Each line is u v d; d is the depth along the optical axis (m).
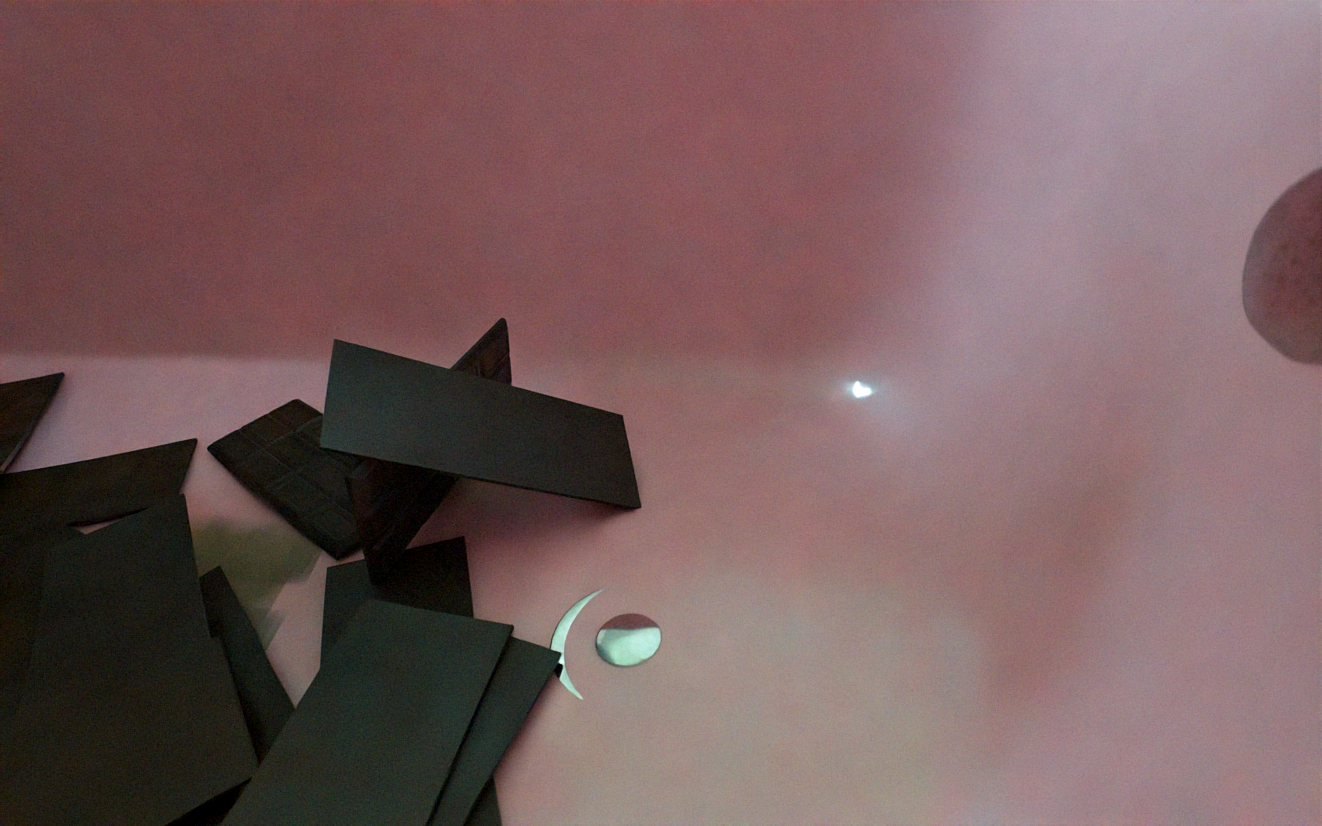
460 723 0.301
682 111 0.482
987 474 0.372
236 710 0.293
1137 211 0.322
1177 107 0.297
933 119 0.432
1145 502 0.274
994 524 0.350
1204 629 0.226
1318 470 0.206
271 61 0.492
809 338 0.505
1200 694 0.217
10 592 0.374
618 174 0.508
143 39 0.491
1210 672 0.217
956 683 0.304
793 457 0.451
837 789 0.282
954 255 0.442
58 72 0.510
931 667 0.316
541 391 0.529
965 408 0.412
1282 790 0.189
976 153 0.422
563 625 0.361
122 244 0.569
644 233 0.523
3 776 0.281
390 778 0.278
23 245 0.577
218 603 0.366
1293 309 0.221
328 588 0.382
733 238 0.510
